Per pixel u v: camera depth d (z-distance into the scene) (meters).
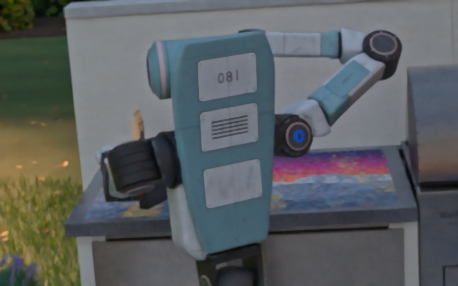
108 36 3.534
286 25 3.499
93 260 3.045
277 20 3.496
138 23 3.519
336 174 3.284
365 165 3.357
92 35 3.535
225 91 2.420
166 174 2.428
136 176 2.390
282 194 3.125
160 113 3.589
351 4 3.473
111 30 3.528
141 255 3.035
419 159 2.986
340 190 3.127
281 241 3.007
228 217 2.488
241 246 2.551
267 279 3.036
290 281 3.034
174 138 2.447
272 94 2.488
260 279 2.579
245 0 3.473
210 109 2.413
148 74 2.496
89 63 3.558
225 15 3.500
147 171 2.401
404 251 3.020
